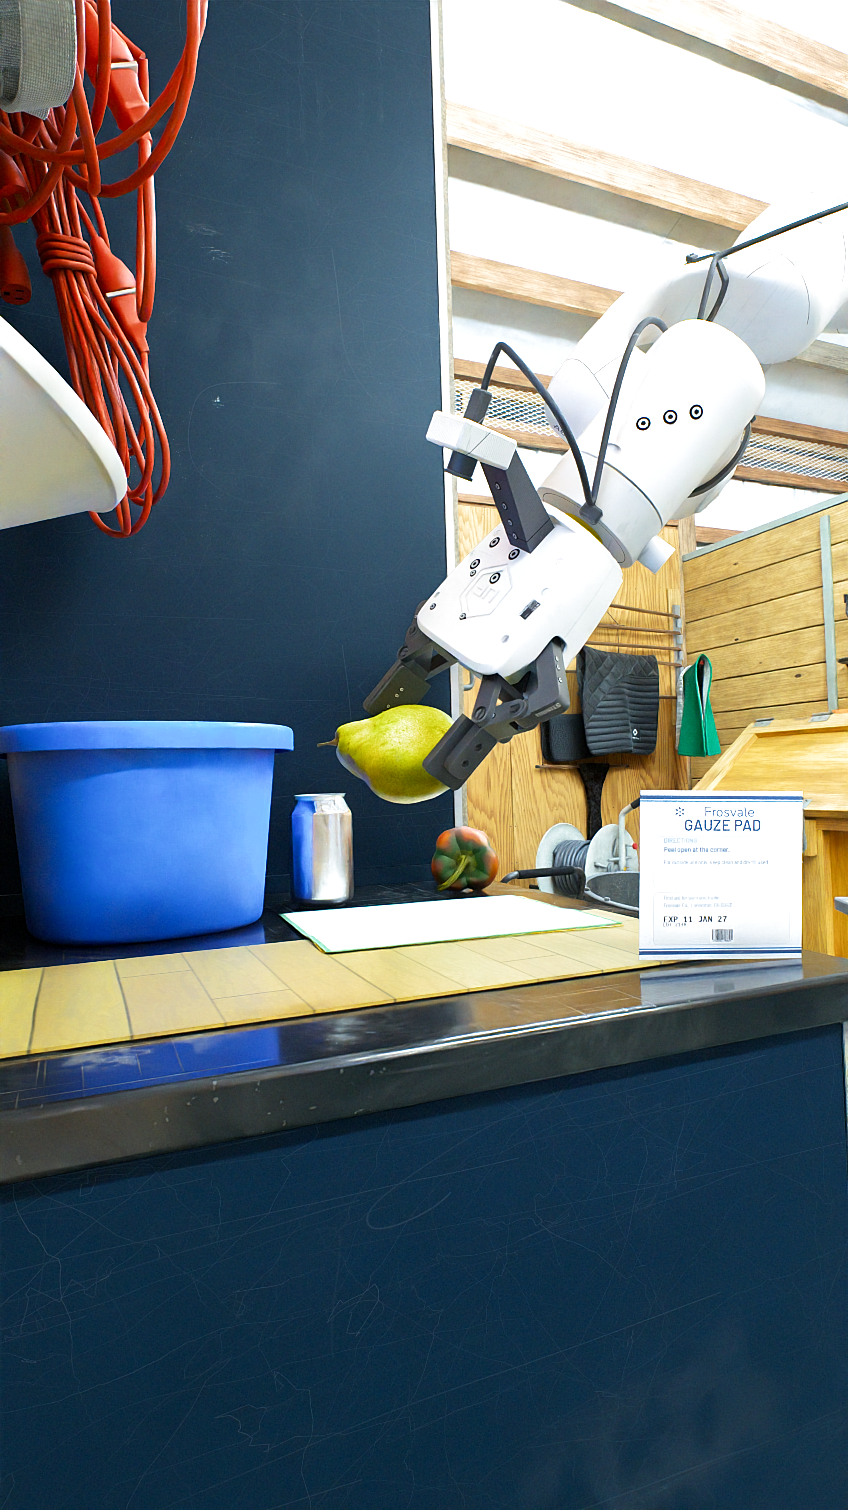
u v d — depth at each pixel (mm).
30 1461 336
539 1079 421
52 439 337
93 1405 345
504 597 484
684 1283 465
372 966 551
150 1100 348
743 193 3875
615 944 599
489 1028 418
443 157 1082
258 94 987
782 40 3208
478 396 440
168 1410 357
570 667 4704
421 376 1056
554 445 4841
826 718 3695
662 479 473
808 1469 494
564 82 3293
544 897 859
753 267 564
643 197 3667
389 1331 397
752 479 5473
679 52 3252
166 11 948
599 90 3342
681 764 4983
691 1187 469
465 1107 417
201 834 687
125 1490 349
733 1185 481
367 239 1034
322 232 1011
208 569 941
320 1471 381
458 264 3927
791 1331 493
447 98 3283
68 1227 344
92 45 655
